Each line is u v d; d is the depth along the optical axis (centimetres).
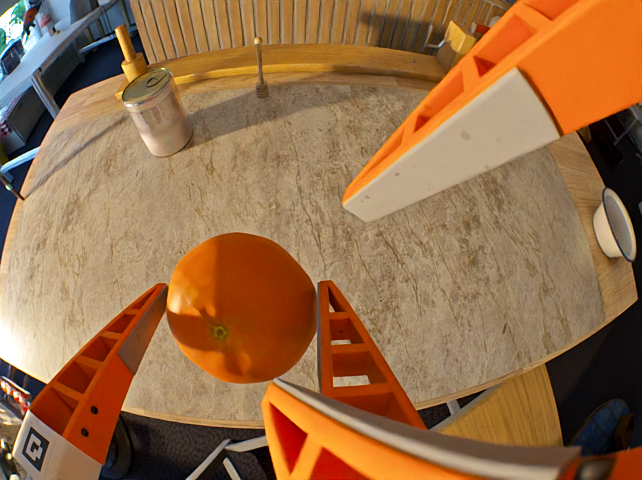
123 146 34.9
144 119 27.1
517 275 31.1
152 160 34.0
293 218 31.8
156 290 10.1
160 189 32.2
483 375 25.8
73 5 70.3
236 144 35.7
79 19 83.5
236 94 40.1
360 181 5.4
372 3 113.2
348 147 36.7
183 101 39.2
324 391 6.0
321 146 36.4
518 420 37.6
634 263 138.3
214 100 39.4
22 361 19.0
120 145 35.0
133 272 27.6
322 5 115.2
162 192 32.0
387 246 31.3
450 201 34.6
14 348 19.3
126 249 28.5
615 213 35.3
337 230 31.6
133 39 206.7
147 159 34.0
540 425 36.5
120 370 6.6
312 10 117.1
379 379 6.6
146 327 8.6
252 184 33.3
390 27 128.6
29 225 27.9
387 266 30.4
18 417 28.6
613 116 284.6
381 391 5.9
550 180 39.4
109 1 97.3
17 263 24.9
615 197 34.2
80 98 41.0
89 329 23.9
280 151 35.6
